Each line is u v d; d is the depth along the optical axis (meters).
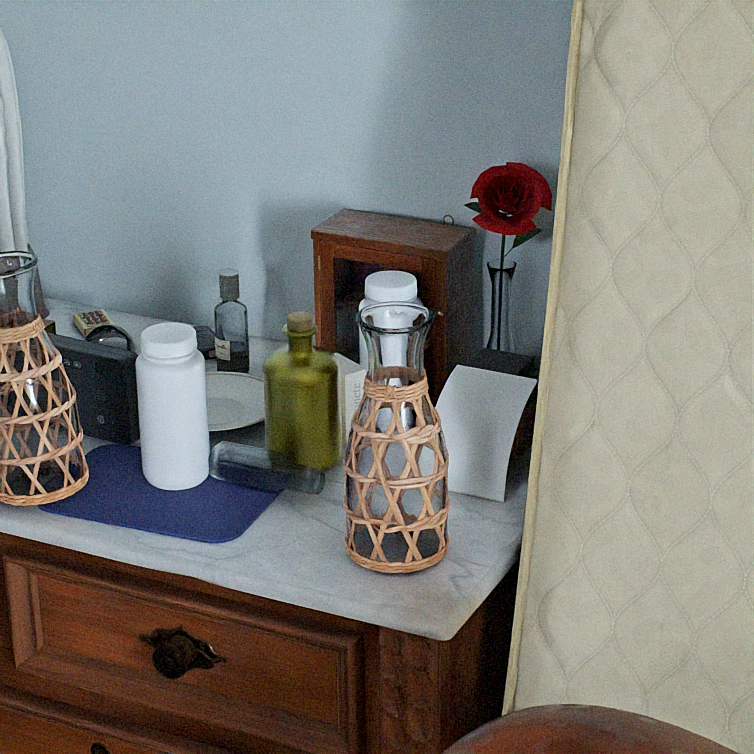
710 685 1.836
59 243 2.547
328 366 2.052
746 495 1.805
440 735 1.917
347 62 2.254
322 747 1.966
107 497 2.038
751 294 1.783
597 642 1.873
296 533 1.969
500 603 2.012
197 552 1.936
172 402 2.001
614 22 1.797
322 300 2.253
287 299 2.418
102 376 2.124
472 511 2.007
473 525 1.980
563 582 1.884
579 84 1.837
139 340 2.430
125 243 2.498
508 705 1.920
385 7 2.205
